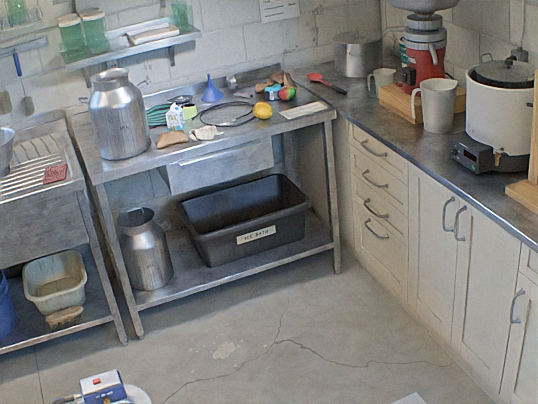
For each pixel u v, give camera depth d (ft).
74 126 10.027
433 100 8.027
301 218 10.515
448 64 9.852
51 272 10.417
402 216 8.727
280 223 10.397
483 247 7.111
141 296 9.877
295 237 10.673
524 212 6.431
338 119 9.765
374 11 11.215
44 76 9.539
